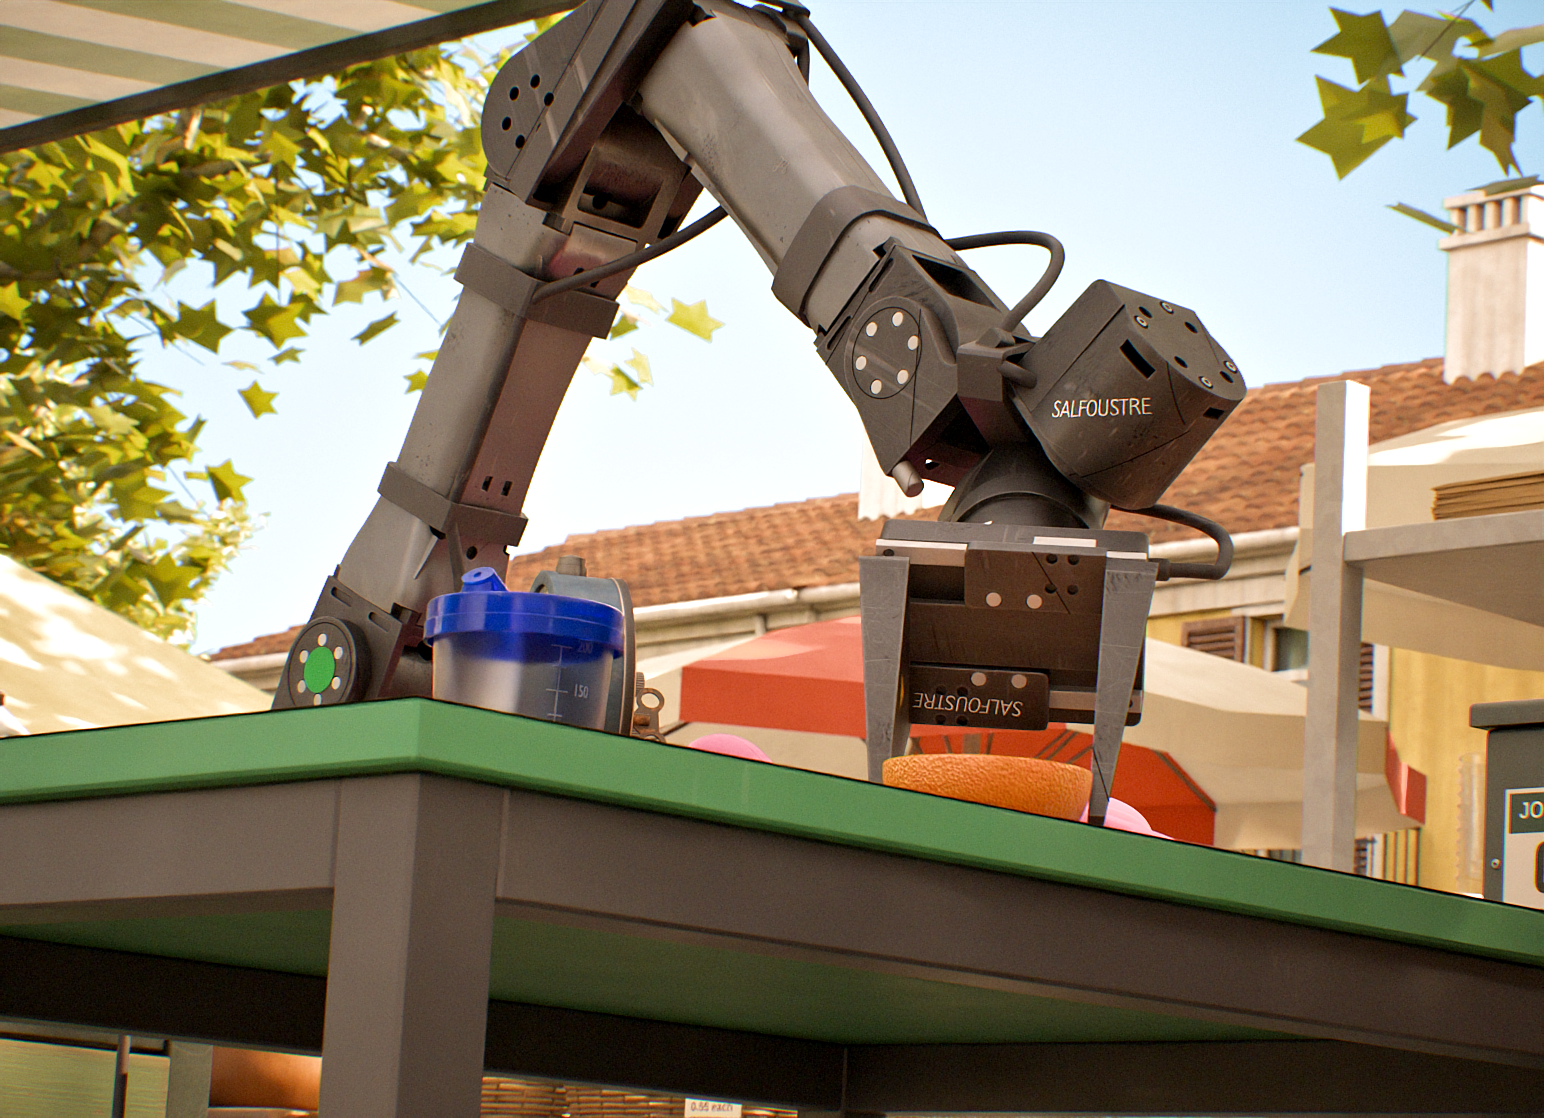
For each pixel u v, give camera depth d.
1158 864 1.406
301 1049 1.927
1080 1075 2.058
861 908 1.320
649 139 1.887
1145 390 1.632
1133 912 1.411
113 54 6.092
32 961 1.828
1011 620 1.596
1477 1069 1.896
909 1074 2.137
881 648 1.572
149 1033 1.877
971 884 1.357
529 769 1.216
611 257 1.898
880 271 1.734
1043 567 1.582
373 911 1.203
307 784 1.233
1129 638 1.565
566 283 1.867
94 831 1.302
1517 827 2.179
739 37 1.835
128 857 1.288
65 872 1.309
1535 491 3.889
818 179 1.774
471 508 1.899
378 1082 1.189
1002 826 1.354
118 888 1.289
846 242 1.749
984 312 1.724
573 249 1.883
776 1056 2.135
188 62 6.152
